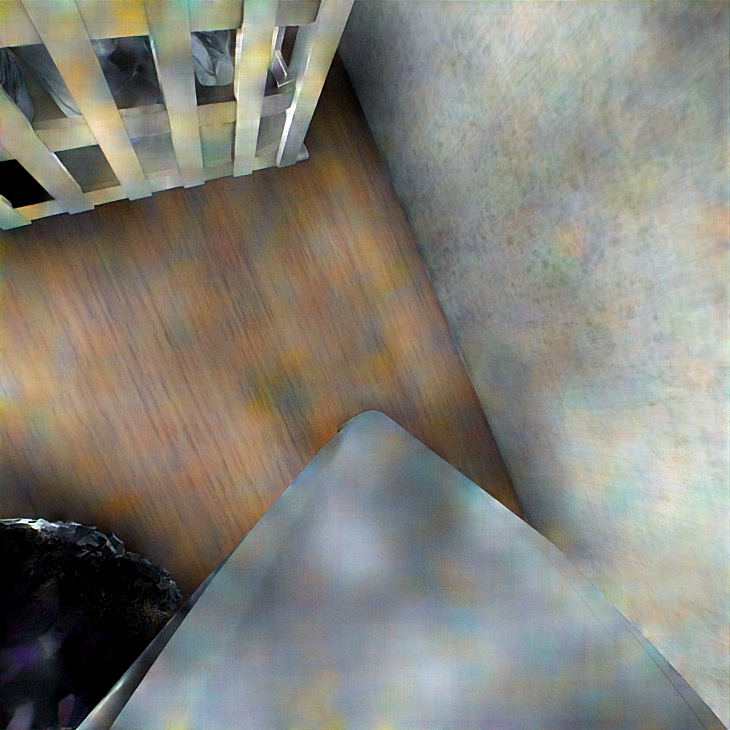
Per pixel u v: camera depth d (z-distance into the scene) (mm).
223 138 149
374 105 177
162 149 140
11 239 123
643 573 144
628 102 89
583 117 100
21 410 120
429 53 136
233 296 149
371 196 177
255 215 155
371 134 181
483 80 121
